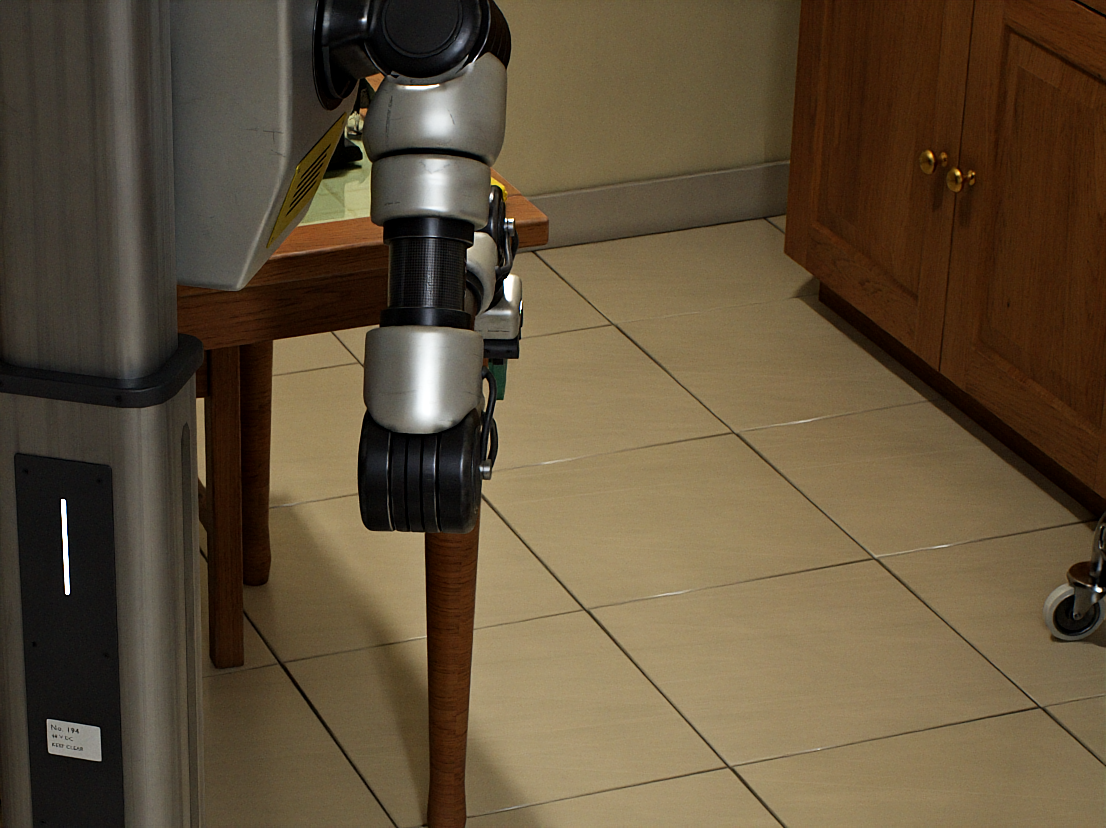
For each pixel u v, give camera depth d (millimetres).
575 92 4998
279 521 4273
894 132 4466
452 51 2416
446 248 2432
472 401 2426
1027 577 4093
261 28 2386
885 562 4136
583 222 5092
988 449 4424
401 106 2417
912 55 4384
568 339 4782
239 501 3822
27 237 2411
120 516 2477
